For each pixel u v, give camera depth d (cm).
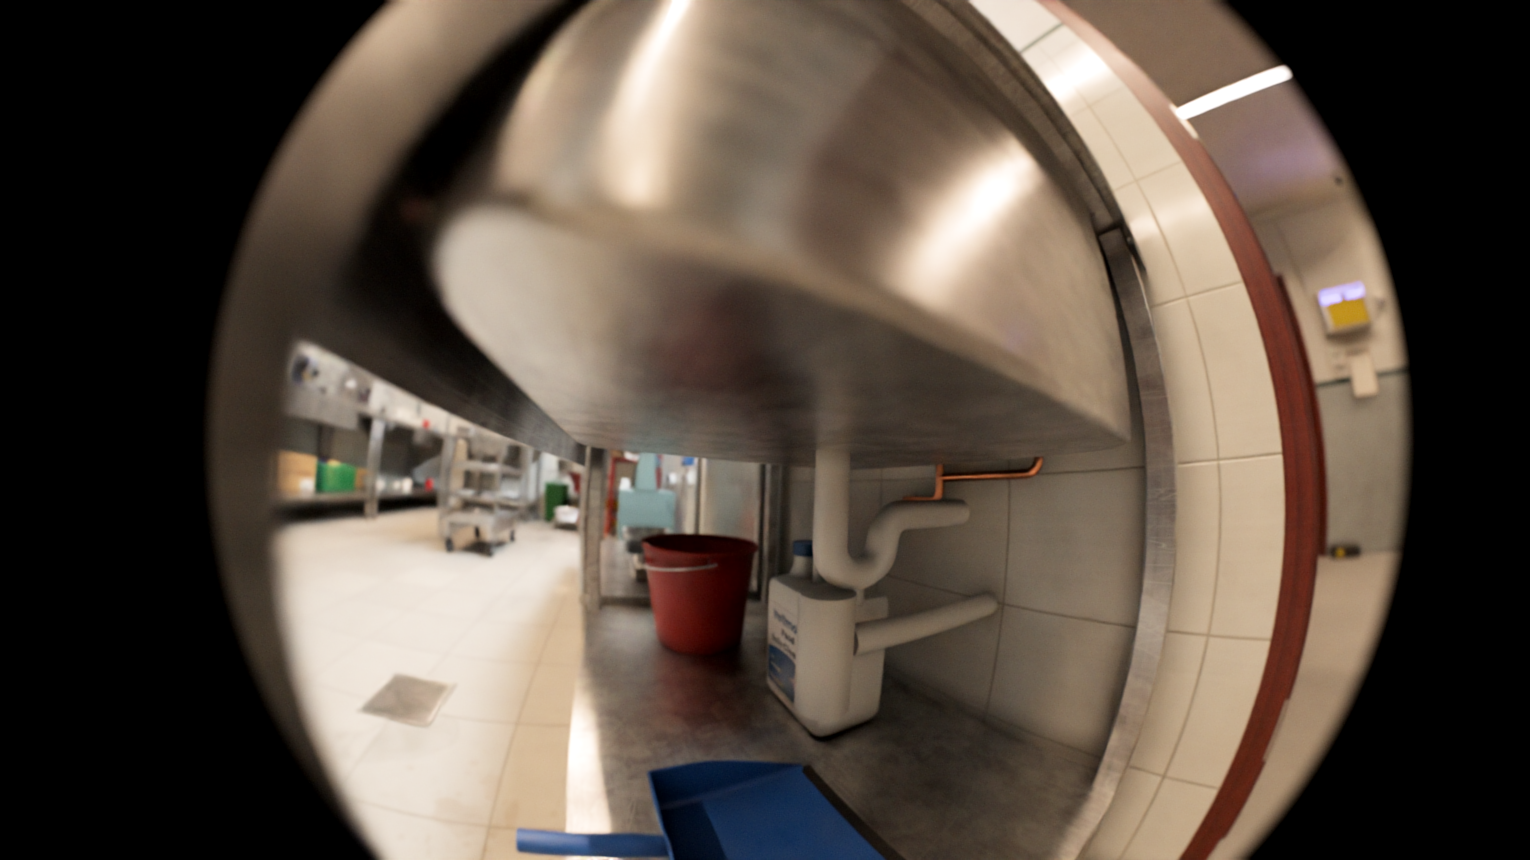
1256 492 17.7
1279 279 96.0
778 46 6.4
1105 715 26.8
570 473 304.3
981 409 15.8
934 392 13.6
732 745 37.0
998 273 10.4
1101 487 35.2
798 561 56.7
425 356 9.6
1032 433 21.0
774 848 20.0
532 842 10.4
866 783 30.2
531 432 29.3
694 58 5.1
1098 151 31.8
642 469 252.6
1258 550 16.5
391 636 49.1
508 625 86.7
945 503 41.6
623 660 56.3
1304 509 12.3
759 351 10.3
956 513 41.6
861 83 8.0
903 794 27.7
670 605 64.2
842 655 29.8
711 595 65.3
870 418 19.1
